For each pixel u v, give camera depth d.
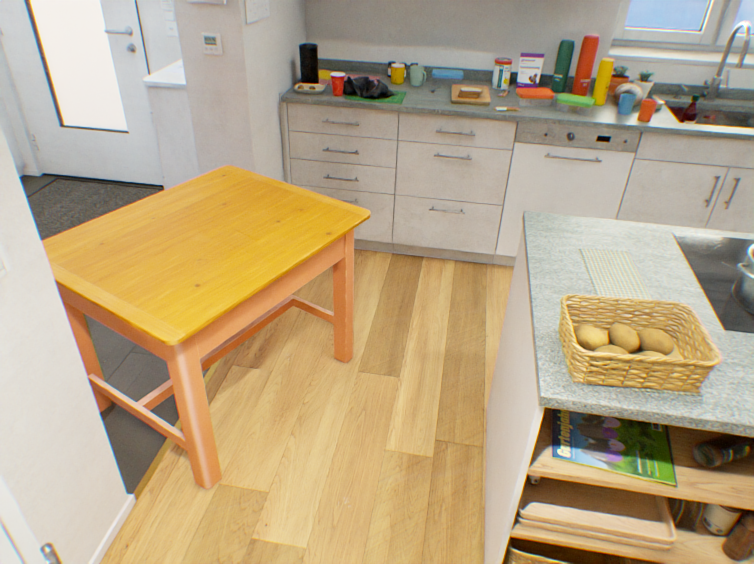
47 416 1.525
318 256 2.178
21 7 3.636
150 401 2.160
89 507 1.769
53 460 1.571
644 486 1.353
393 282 3.234
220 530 1.947
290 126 3.105
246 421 2.352
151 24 3.531
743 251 1.763
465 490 2.107
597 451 1.425
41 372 1.481
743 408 1.213
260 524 1.969
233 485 2.096
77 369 1.628
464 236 3.288
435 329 2.891
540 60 3.165
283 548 1.899
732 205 2.927
